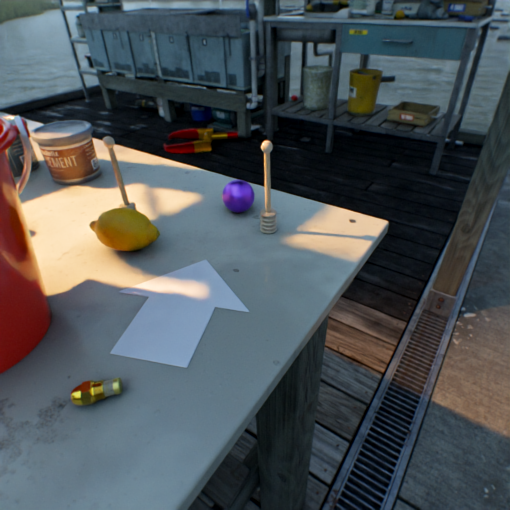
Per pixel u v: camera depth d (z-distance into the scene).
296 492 0.807
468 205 1.220
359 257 0.401
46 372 0.289
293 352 0.303
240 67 2.908
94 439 0.246
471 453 1.059
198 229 0.454
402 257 1.812
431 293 1.466
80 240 0.439
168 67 3.323
